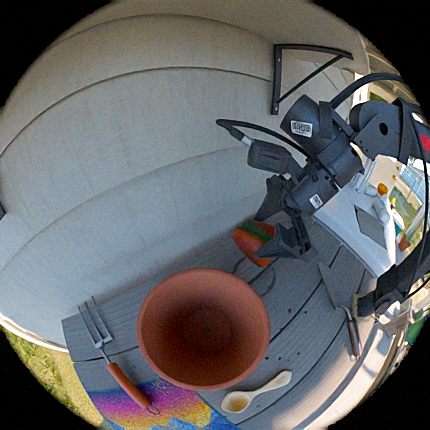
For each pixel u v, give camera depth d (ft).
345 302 0.747
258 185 1.314
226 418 0.265
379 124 0.176
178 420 0.233
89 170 0.474
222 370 0.374
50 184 0.362
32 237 0.370
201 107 0.610
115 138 0.478
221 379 0.303
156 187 0.770
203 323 0.786
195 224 1.165
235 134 0.468
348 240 1.209
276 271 1.055
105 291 0.953
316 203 0.487
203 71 0.481
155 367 0.307
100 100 0.337
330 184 0.451
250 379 0.503
